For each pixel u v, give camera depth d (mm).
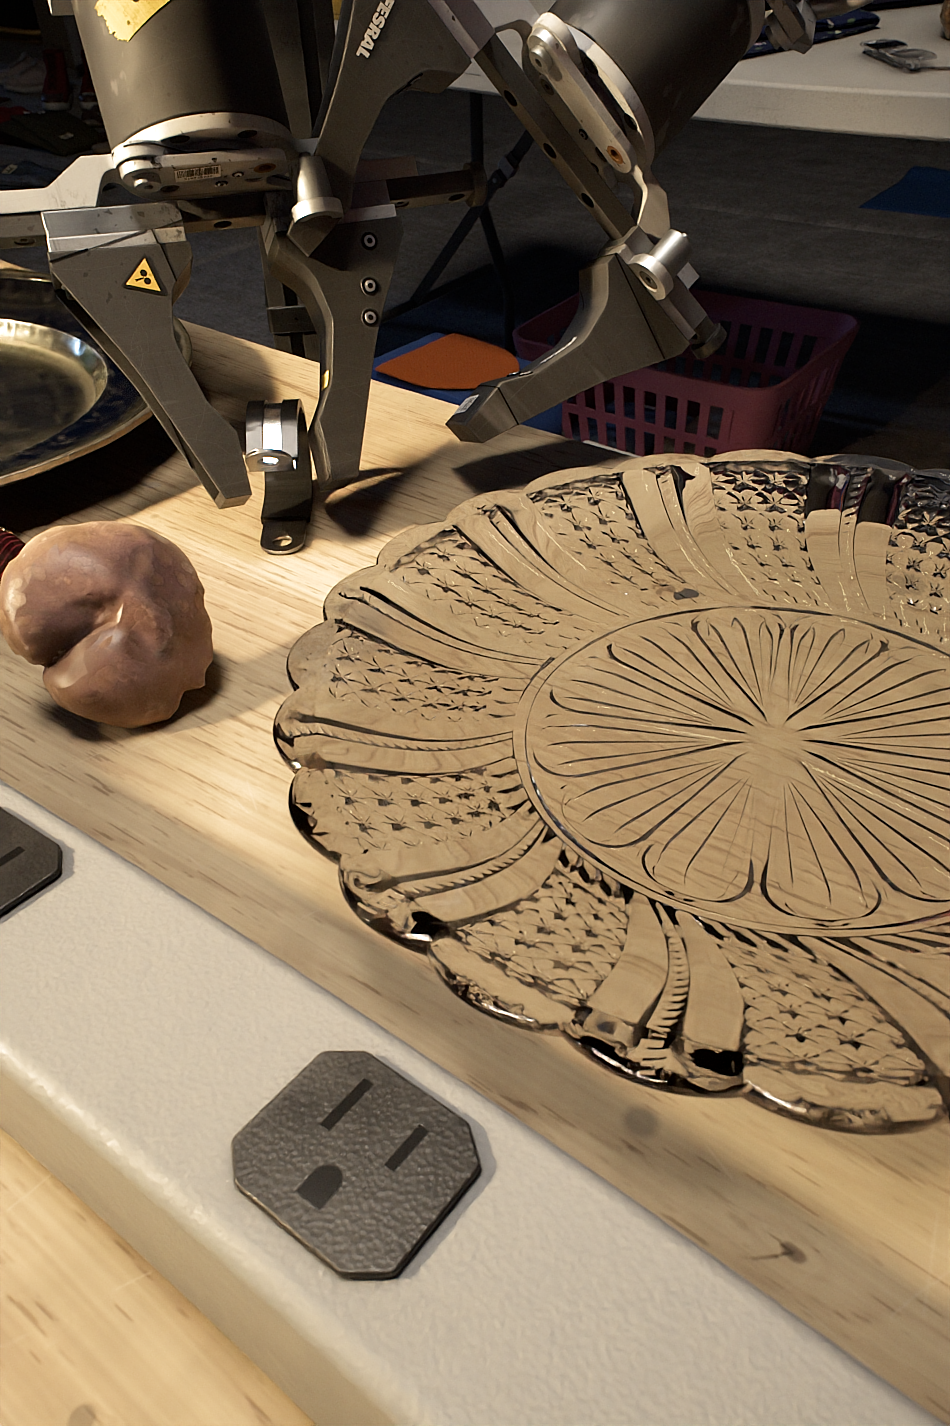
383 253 395
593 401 2541
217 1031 205
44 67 5025
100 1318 204
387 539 408
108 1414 193
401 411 491
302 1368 177
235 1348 199
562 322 2390
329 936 266
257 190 405
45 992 214
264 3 687
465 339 2224
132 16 362
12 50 5689
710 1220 213
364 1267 171
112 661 317
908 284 3026
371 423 483
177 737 325
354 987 255
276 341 794
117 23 364
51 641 317
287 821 297
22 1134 219
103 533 326
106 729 329
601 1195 180
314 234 385
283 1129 188
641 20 386
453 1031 245
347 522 419
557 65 387
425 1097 191
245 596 382
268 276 770
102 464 460
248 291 3215
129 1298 206
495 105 4745
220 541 411
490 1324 166
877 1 1691
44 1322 205
